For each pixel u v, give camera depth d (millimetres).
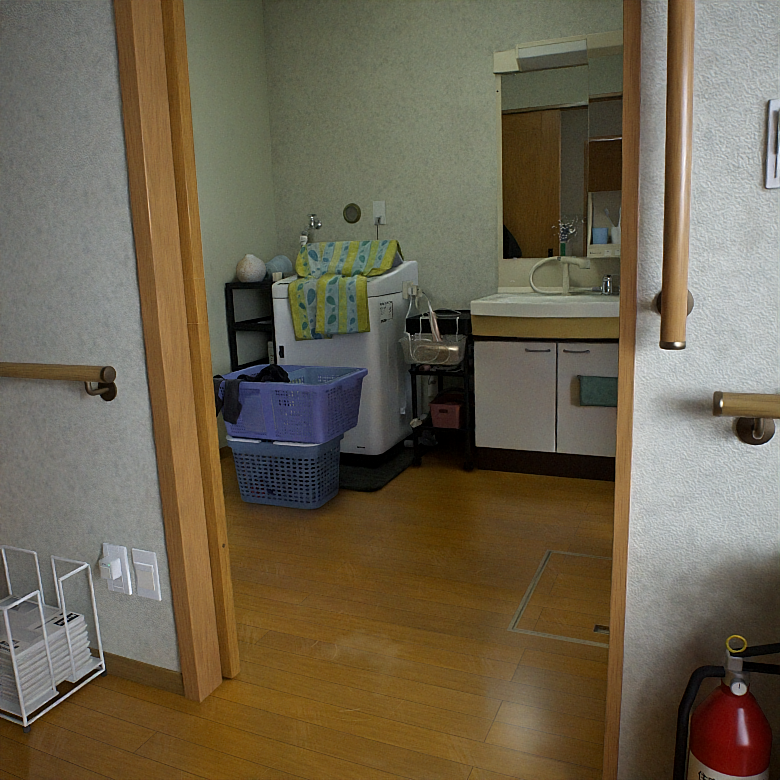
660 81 993
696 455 1074
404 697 1606
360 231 3715
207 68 3308
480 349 3095
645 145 1018
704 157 990
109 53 1373
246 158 3633
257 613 2013
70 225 1501
